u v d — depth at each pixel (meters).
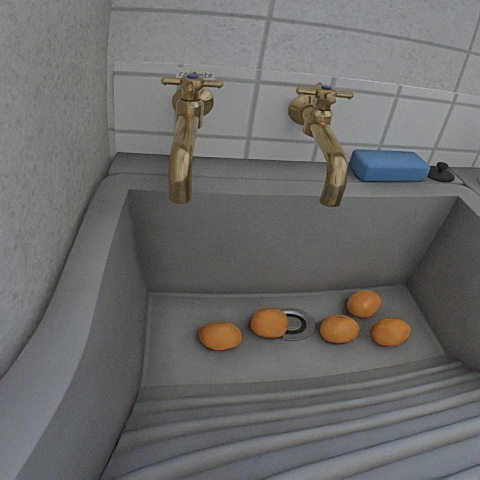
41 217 0.256
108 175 0.445
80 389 0.198
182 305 0.523
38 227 0.248
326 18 0.461
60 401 0.175
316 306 0.579
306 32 0.467
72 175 0.338
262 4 0.433
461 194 0.550
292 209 0.487
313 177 0.528
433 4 0.477
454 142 0.616
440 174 0.591
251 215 0.479
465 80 0.559
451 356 0.478
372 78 0.524
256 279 0.558
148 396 0.347
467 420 0.309
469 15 0.496
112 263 0.319
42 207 0.259
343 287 0.620
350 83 0.514
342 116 0.541
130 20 0.404
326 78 0.503
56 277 0.274
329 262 0.568
